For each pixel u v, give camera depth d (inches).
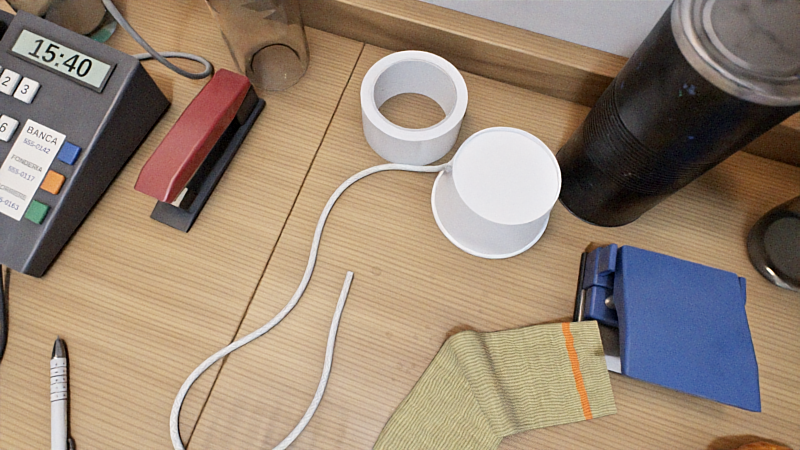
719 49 9.65
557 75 17.28
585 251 16.25
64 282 15.37
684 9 9.97
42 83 15.45
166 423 13.98
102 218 16.19
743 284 13.78
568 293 15.71
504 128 15.10
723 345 12.37
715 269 13.82
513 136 15.26
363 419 14.17
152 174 14.43
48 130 15.16
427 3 17.42
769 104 9.38
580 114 18.22
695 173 12.51
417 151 16.13
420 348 14.95
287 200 16.61
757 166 17.62
